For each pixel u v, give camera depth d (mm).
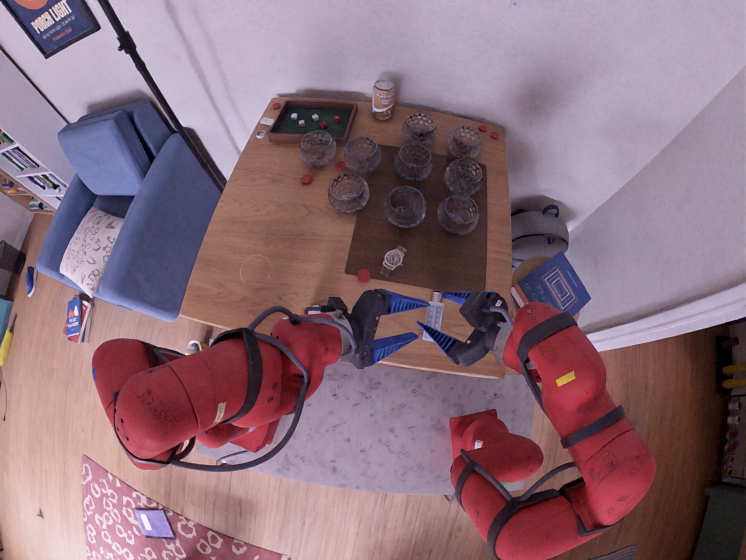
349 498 1123
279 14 583
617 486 169
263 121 822
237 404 268
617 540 925
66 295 1393
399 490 615
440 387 696
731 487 737
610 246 983
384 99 741
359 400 687
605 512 175
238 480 1131
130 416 180
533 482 1121
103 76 711
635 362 1288
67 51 529
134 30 549
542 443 1184
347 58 728
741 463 792
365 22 600
